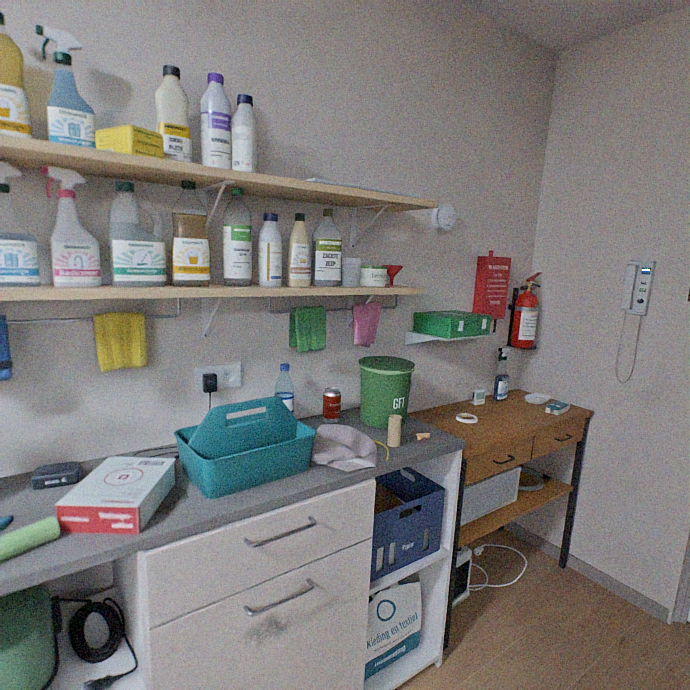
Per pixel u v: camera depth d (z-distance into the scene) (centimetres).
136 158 98.7
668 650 181.5
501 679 165.8
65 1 106.3
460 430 180.2
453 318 174.1
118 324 115.7
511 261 223.8
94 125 106.0
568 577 221.9
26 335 113.6
